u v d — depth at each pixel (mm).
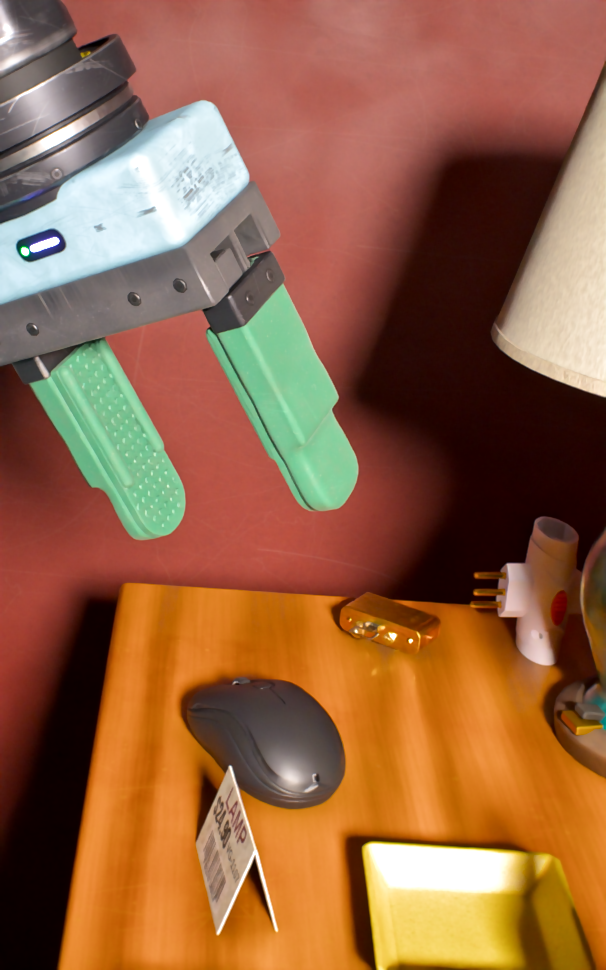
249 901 566
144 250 393
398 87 1125
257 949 537
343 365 1194
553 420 1219
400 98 1128
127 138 400
